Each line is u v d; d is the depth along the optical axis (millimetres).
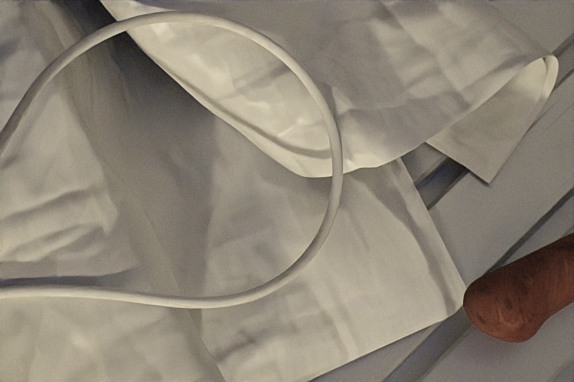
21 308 483
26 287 479
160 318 486
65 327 480
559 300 533
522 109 571
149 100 558
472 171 565
